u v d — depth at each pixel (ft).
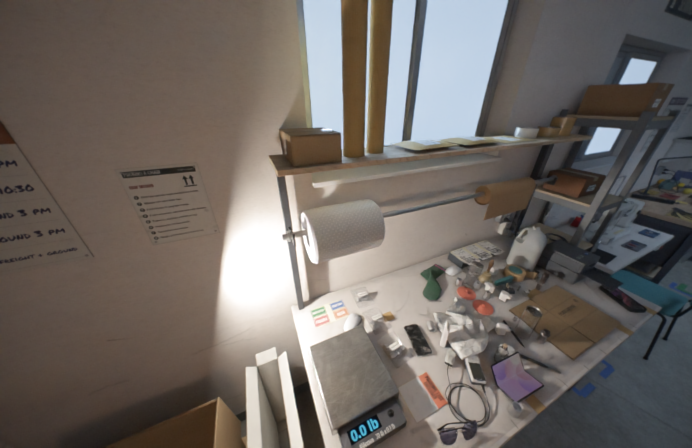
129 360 3.149
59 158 2.024
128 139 2.160
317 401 2.676
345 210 2.843
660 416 4.916
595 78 4.788
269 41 2.281
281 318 4.011
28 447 3.085
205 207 2.699
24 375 2.675
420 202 4.205
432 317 3.719
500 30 3.864
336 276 4.129
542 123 4.701
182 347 3.417
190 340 3.422
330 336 3.416
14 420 2.852
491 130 4.571
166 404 3.768
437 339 3.376
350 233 2.752
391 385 2.648
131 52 1.930
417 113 3.895
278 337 4.188
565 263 4.397
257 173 2.782
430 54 3.534
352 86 2.237
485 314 3.758
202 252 2.921
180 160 2.401
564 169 5.388
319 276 3.954
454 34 3.555
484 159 4.316
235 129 2.486
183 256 2.843
